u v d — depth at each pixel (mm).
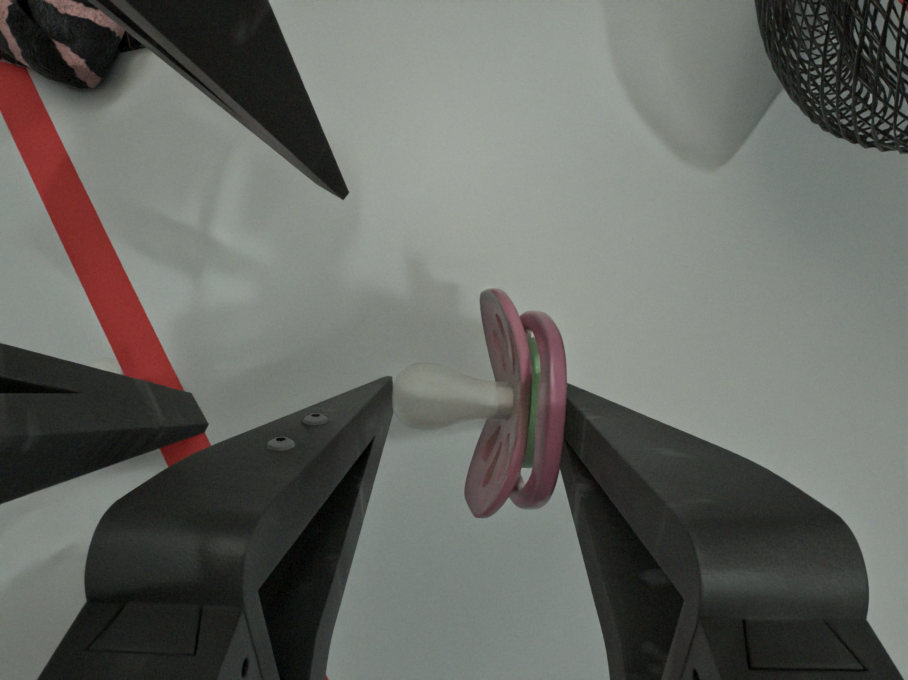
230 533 71
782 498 76
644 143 289
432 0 315
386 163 308
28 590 310
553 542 275
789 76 207
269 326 307
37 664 305
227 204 318
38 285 330
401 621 281
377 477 290
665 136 288
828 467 261
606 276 285
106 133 335
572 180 293
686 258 280
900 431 259
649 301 281
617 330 281
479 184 299
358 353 299
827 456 262
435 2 314
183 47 60
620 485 93
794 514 72
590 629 268
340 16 321
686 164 285
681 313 278
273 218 314
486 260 294
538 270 290
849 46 210
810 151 278
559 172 294
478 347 290
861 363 264
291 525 83
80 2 307
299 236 310
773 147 280
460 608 277
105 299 323
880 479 258
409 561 283
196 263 317
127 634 67
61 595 307
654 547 80
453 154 303
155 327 316
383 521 287
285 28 325
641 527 85
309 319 304
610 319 282
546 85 300
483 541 279
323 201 311
